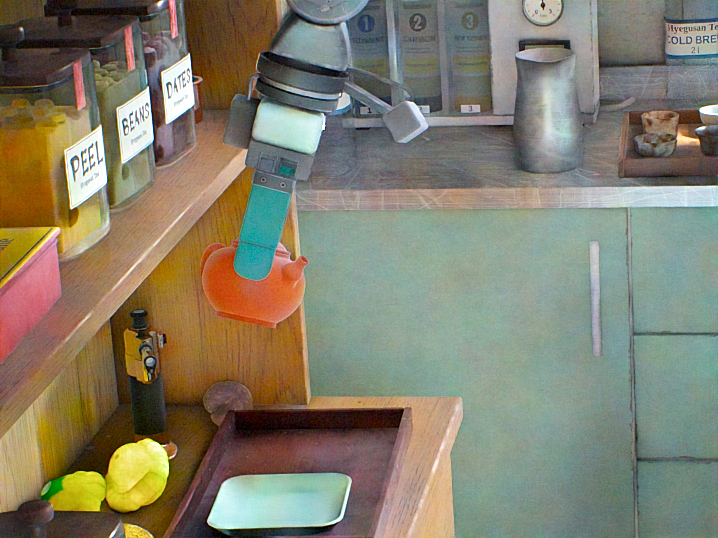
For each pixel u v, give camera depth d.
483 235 3.056
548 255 3.053
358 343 3.135
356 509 2.088
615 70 3.488
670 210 3.009
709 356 3.071
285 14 3.304
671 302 3.052
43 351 1.551
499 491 3.182
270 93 1.602
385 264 3.090
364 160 3.197
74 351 1.593
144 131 1.942
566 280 3.062
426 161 3.173
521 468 3.166
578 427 3.133
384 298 3.107
